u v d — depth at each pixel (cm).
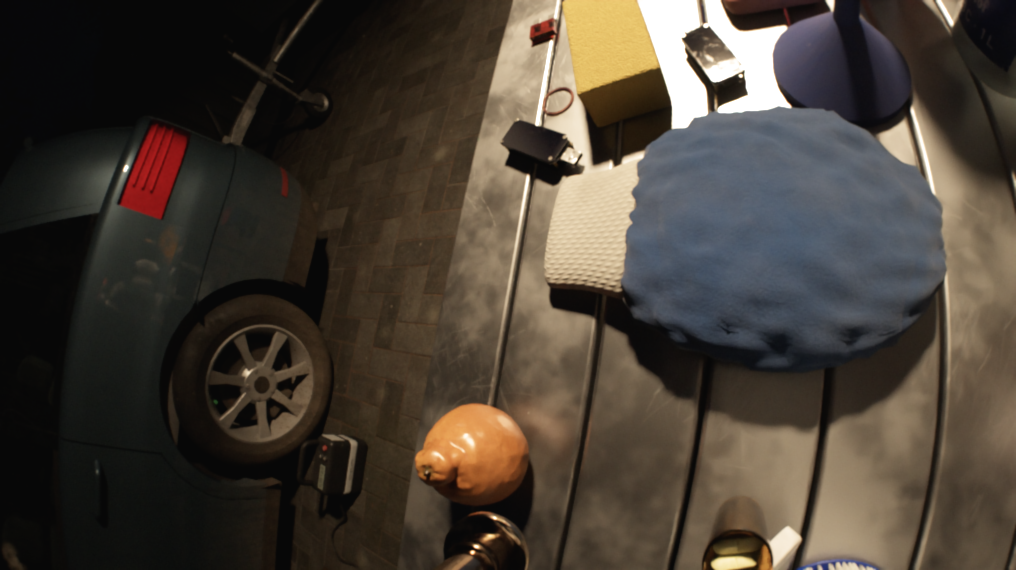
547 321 29.8
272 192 127.8
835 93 19.5
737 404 21.6
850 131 17.6
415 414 129.7
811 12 22.5
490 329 32.3
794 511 18.3
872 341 15.6
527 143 32.7
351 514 136.4
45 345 121.8
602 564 23.4
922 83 17.1
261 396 129.7
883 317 15.2
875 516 15.6
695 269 20.8
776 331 17.7
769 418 20.4
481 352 32.3
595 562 23.7
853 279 15.8
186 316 108.3
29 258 128.8
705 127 23.0
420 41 188.9
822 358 16.8
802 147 18.9
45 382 86.4
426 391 34.4
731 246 19.8
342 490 127.7
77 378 76.4
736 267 19.4
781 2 22.7
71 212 77.2
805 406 19.4
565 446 26.8
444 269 137.1
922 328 16.2
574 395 27.4
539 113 35.0
